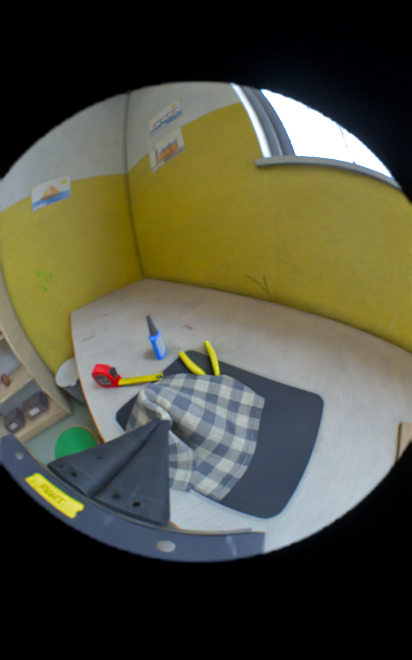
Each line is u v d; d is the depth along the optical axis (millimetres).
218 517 66
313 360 270
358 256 237
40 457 276
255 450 150
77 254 721
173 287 806
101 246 828
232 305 540
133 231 956
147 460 62
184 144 351
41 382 515
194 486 113
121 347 401
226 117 163
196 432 154
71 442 302
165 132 325
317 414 167
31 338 589
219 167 367
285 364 281
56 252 602
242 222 461
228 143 270
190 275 791
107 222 785
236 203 430
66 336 809
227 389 224
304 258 378
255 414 199
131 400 248
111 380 263
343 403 161
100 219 738
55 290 678
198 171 426
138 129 346
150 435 99
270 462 128
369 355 217
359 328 312
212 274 686
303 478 86
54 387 656
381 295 213
